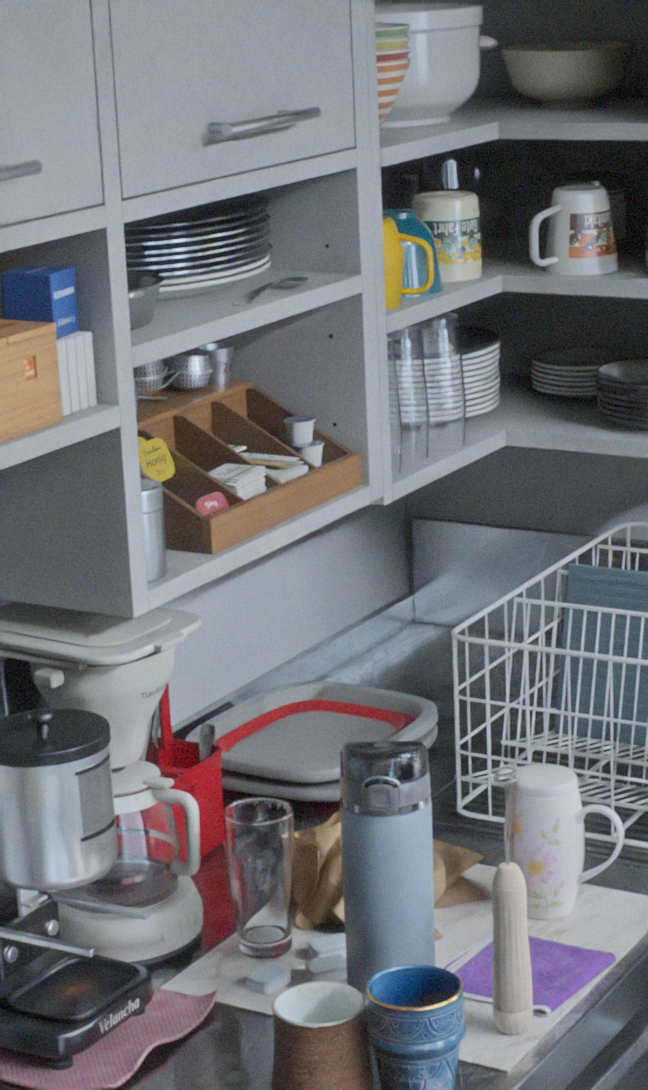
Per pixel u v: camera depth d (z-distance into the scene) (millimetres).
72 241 2007
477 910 2261
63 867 1957
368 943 2022
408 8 2740
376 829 1989
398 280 2471
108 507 2062
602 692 2647
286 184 2393
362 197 2360
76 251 2008
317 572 2961
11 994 2026
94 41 1942
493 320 3005
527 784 2200
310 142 2261
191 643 2721
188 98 2072
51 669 2103
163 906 2184
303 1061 1893
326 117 2283
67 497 2084
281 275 2389
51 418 1961
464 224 2617
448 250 2619
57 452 2076
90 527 2079
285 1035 1898
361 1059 1908
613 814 2196
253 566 2824
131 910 2035
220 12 2102
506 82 2909
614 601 2638
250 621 2831
